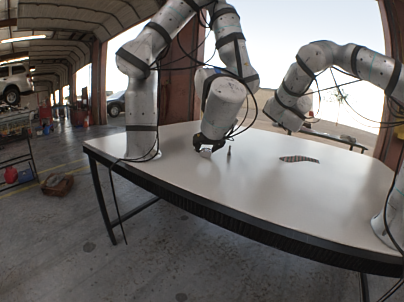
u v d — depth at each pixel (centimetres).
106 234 121.3
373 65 23.3
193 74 322.5
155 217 151.4
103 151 68.4
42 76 979.9
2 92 330.7
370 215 29.7
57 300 54.5
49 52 525.1
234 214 35.2
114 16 360.0
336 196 40.9
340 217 31.3
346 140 152.5
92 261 92.7
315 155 82.8
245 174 54.7
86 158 276.6
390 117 136.2
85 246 103.8
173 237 129.3
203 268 102.0
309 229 28.9
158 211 160.5
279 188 46.2
